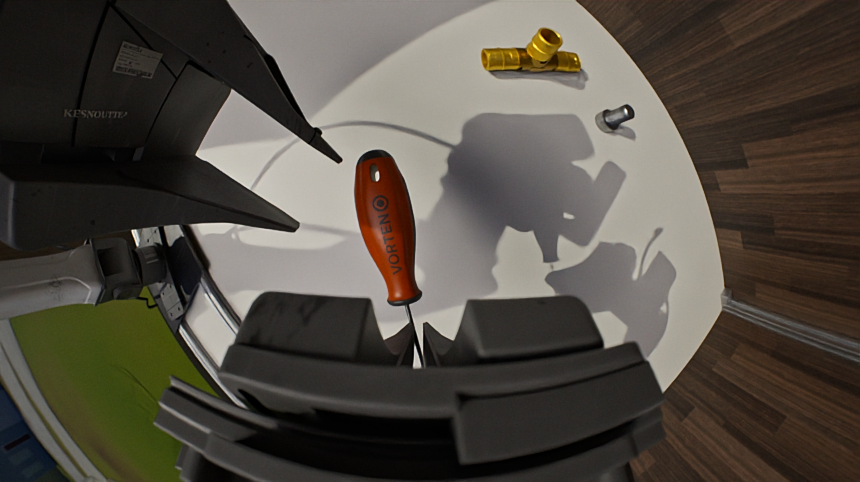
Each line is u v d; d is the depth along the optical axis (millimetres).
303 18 254
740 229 242
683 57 176
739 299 295
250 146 281
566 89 284
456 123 289
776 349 166
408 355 96
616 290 324
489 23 268
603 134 294
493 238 308
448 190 299
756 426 129
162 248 257
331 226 300
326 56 269
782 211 138
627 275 321
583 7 259
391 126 287
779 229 152
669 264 323
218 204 75
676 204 310
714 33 109
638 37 222
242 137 278
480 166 297
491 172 298
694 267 328
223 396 1239
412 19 265
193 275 275
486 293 316
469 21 267
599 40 270
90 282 103
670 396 342
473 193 300
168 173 58
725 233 289
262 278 306
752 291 247
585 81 282
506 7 263
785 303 165
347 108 282
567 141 295
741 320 277
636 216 310
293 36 259
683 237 318
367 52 271
